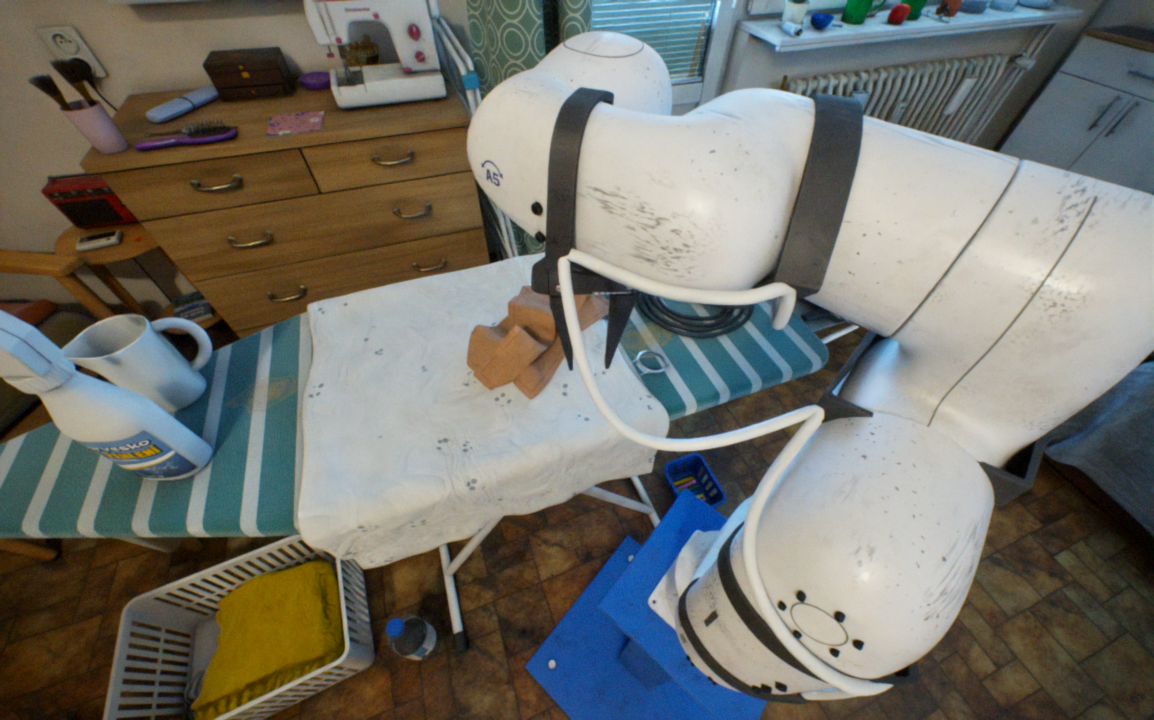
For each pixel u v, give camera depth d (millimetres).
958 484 171
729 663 258
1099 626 1195
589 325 621
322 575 1140
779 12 1859
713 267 172
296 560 1150
